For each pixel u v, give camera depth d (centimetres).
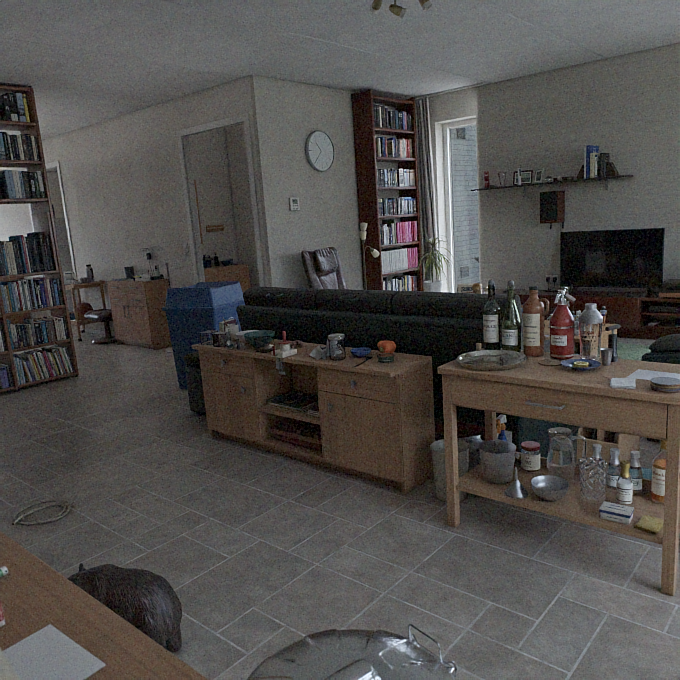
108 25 393.2
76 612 92.0
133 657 81.3
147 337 689.0
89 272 783.8
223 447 370.3
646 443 331.5
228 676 181.6
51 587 99.0
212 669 185.0
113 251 765.8
